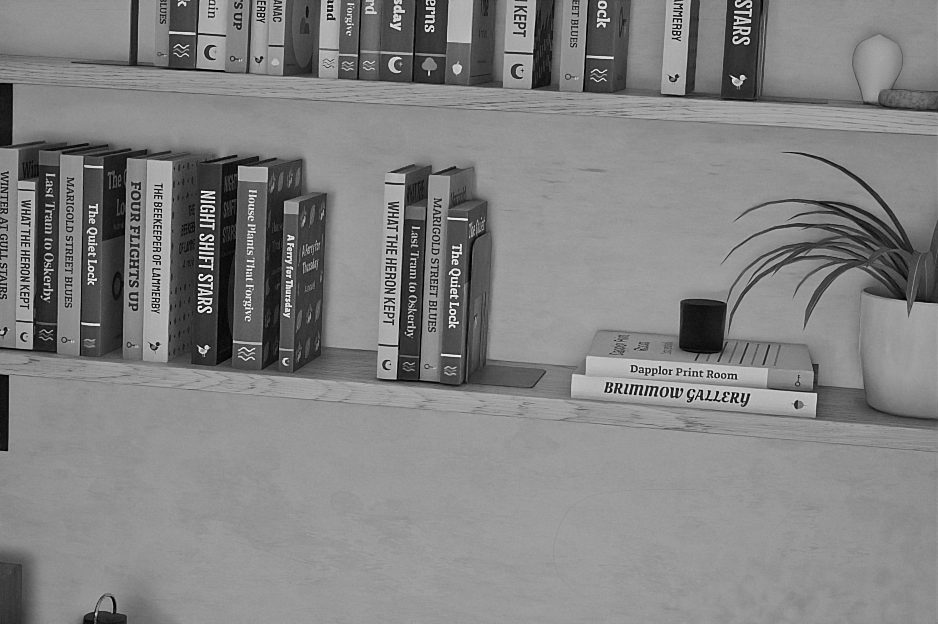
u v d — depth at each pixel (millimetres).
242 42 2252
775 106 2134
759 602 2436
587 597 2474
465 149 2423
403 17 2214
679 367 2207
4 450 2584
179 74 2248
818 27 2328
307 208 2311
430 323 2266
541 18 2242
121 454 2559
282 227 2351
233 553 2551
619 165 2392
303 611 2545
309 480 2518
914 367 2185
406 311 2267
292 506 2527
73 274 2329
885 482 2388
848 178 2346
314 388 2271
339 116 2446
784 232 2368
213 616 2568
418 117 2428
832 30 2325
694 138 2372
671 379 2211
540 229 2420
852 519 2401
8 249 2342
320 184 2462
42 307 2347
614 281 2413
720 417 2191
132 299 2327
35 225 2335
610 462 2445
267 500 2532
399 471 2495
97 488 2572
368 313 2474
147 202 2305
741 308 2390
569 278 2422
